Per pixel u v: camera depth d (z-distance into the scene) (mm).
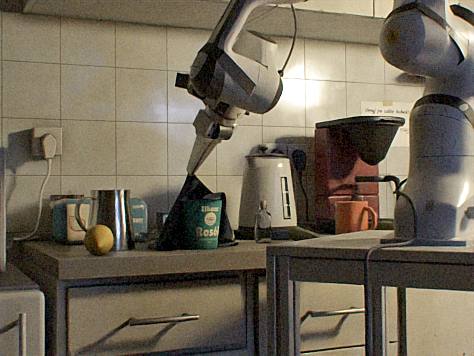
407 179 1196
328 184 2023
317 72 2212
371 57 2295
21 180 1842
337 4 1893
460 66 1185
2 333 1241
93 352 1356
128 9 1828
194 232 1497
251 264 1461
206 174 2051
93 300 1359
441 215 1083
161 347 1411
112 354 1371
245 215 1819
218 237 1563
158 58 2002
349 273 1043
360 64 2277
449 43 1138
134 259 1361
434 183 1133
